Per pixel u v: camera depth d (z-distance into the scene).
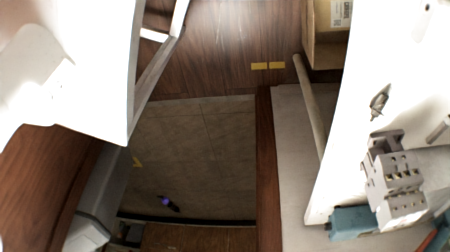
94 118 0.429
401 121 0.268
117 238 2.400
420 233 0.525
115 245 2.200
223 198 2.024
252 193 1.929
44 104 0.302
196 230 2.289
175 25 0.775
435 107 0.245
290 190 0.724
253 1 0.832
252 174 1.706
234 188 1.874
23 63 0.242
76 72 0.342
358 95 0.242
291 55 0.999
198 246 2.155
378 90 0.235
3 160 0.483
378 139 0.279
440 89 0.223
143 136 1.448
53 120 0.359
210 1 0.837
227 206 2.149
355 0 0.185
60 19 0.271
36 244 0.548
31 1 0.239
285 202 0.695
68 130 0.827
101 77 0.354
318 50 0.897
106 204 1.180
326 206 0.454
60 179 0.750
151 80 0.607
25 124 0.594
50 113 0.336
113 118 0.426
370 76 0.223
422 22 0.133
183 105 1.242
